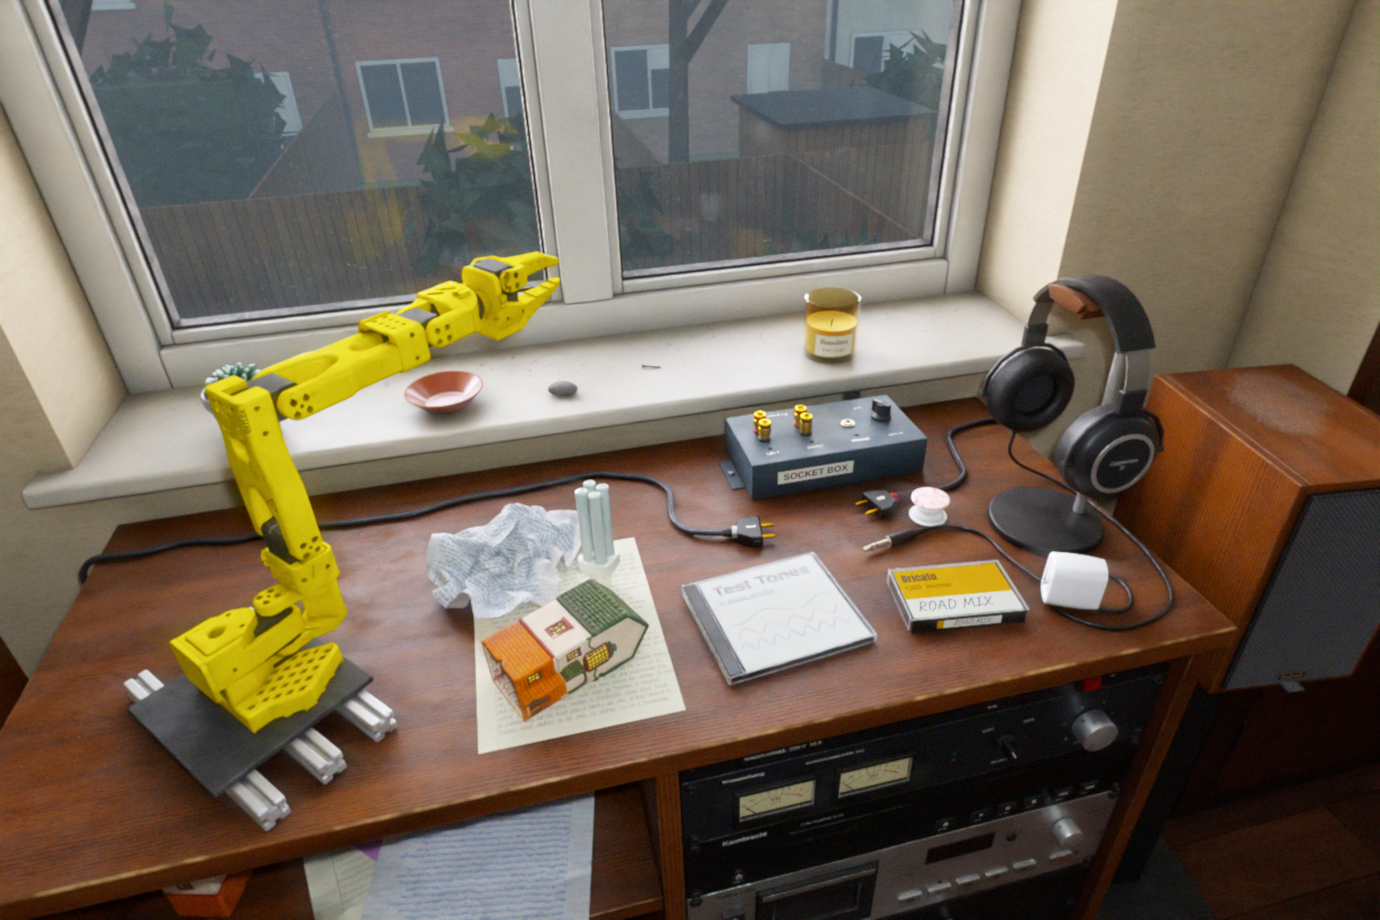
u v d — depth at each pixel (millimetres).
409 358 677
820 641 736
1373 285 1022
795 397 1049
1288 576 908
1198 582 1013
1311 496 854
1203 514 994
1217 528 973
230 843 595
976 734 776
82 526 950
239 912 775
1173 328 1190
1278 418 962
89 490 891
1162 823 1318
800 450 935
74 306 966
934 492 896
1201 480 993
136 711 666
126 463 920
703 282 1191
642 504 933
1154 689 810
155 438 965
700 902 806
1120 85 977
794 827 783
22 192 895
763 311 1220
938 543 862
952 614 751
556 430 991
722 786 724
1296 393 1010
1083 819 911
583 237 1099
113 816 616
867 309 1234
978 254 1258
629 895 779
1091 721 791
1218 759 1446
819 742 725
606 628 693
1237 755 1456
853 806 789
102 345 1018
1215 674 997
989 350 1107
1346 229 1045
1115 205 1061
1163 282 1143
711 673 719
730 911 831
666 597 802
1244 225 1126
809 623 755
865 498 916
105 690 720
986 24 1082
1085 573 743
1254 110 1038
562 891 783
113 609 807
